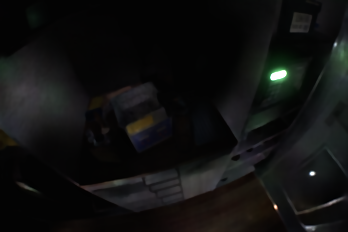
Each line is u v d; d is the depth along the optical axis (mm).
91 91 832
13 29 256
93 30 610
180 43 260
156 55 811
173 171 576
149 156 546
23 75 308
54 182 623
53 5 454
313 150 587
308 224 573
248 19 313
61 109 508
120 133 636
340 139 415
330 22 329
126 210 1044
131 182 552
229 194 1138
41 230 808
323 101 487
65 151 460
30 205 656
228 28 411
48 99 430
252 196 1081
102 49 692
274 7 223
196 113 673
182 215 1059
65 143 476
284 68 432
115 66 780
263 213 947
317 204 534
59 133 455
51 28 258
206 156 537
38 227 823
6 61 238
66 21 263
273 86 475
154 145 579
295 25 284
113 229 977
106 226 993
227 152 610
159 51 799
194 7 576
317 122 546
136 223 1024
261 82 361
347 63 326
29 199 608
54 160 379
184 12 259
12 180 461
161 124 511
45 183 547
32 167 503
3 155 270
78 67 707
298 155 703
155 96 543
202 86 357
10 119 238
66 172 420
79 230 937
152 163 524
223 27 434
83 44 637
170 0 620
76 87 692
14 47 238
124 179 492
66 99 565
